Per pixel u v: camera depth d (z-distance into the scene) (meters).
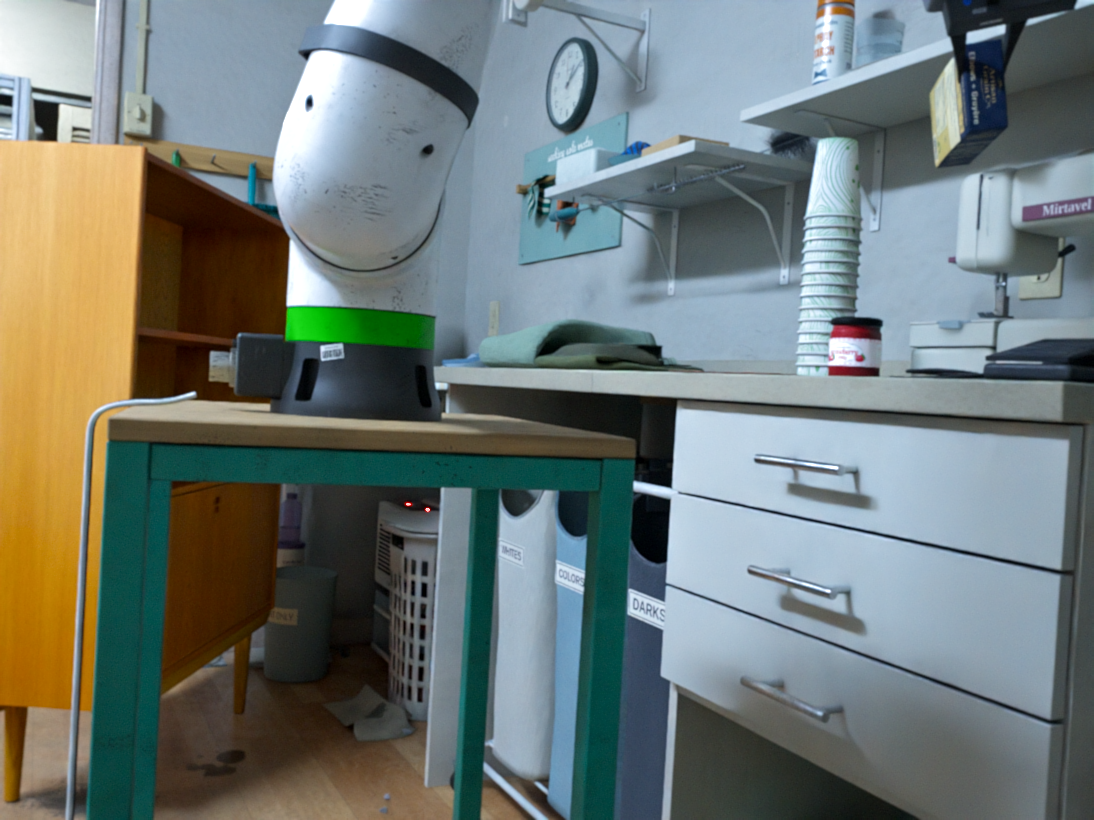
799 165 1.883
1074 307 1.437
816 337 1.392
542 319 2.958
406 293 0.885
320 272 0.869
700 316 2.251
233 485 2.403
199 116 3.084
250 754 2.340
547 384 1.688
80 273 1.852
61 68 4.389
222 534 2.351
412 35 0.695
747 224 2.115
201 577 2.241
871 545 1.049
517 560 2.041
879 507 1.042
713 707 1.308
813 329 1.394
